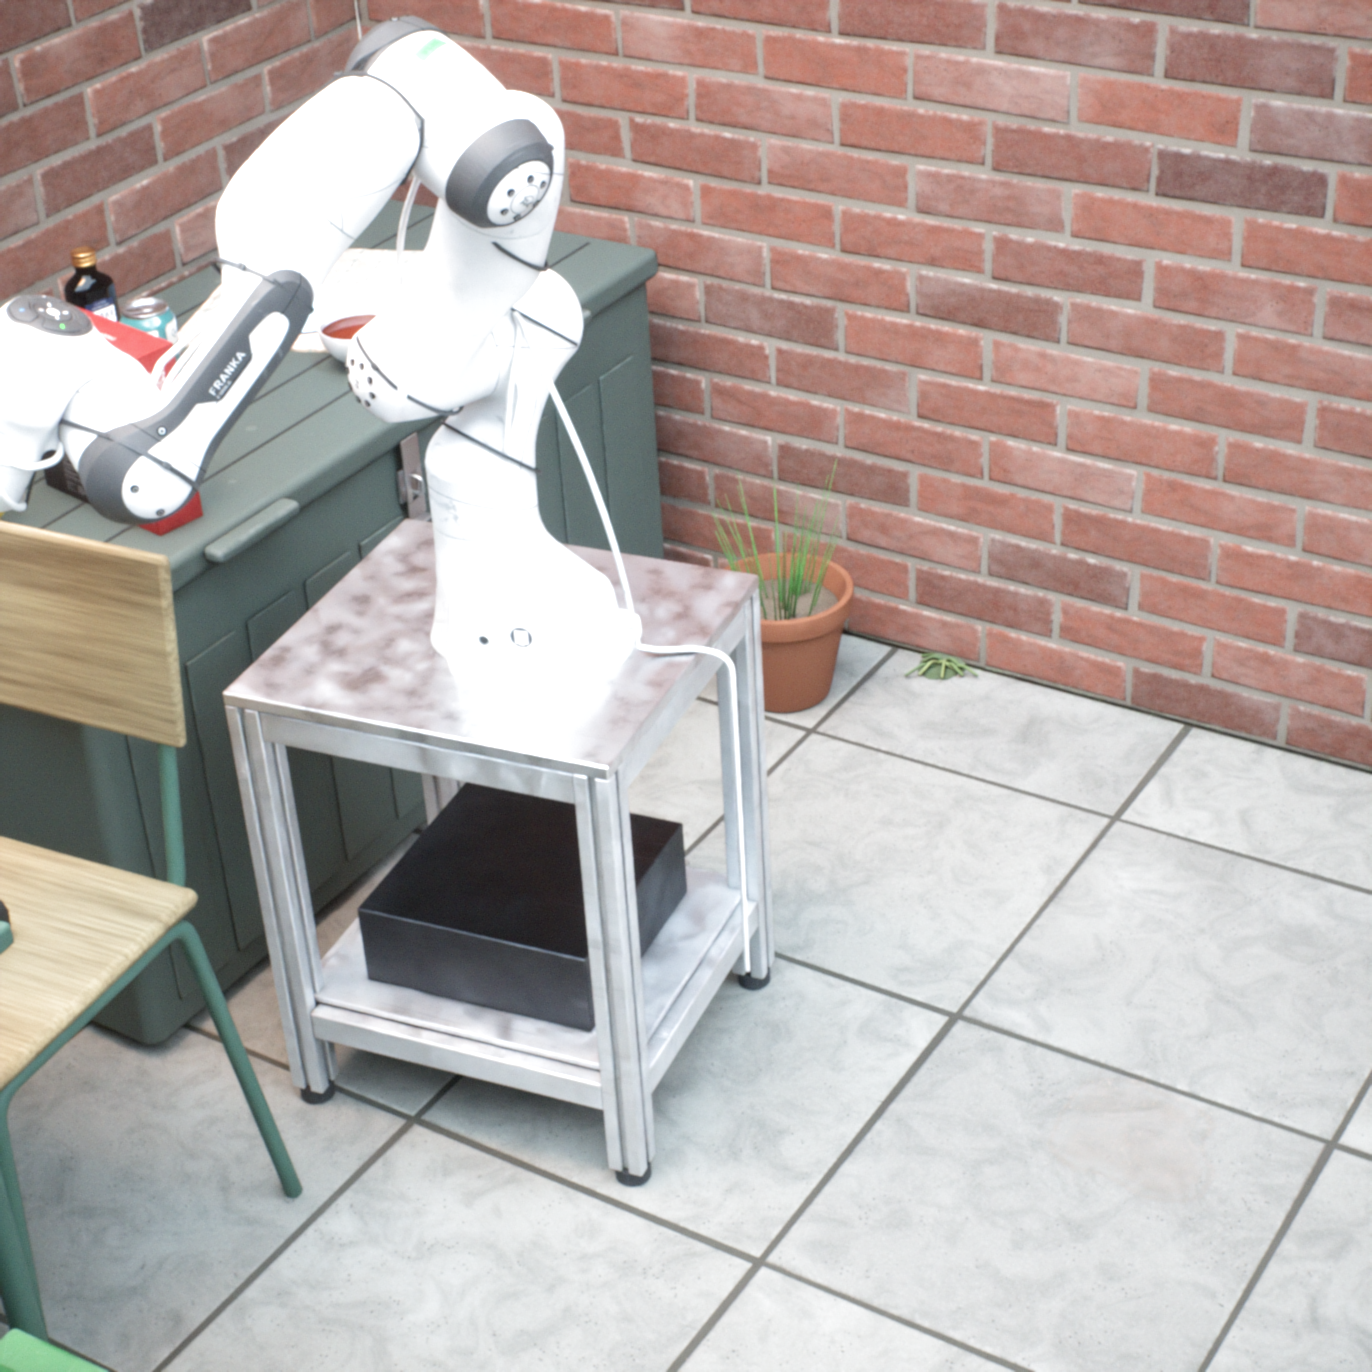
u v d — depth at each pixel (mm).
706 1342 2501
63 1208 2718
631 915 2522
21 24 3076
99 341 2082
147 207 3344
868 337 3397
